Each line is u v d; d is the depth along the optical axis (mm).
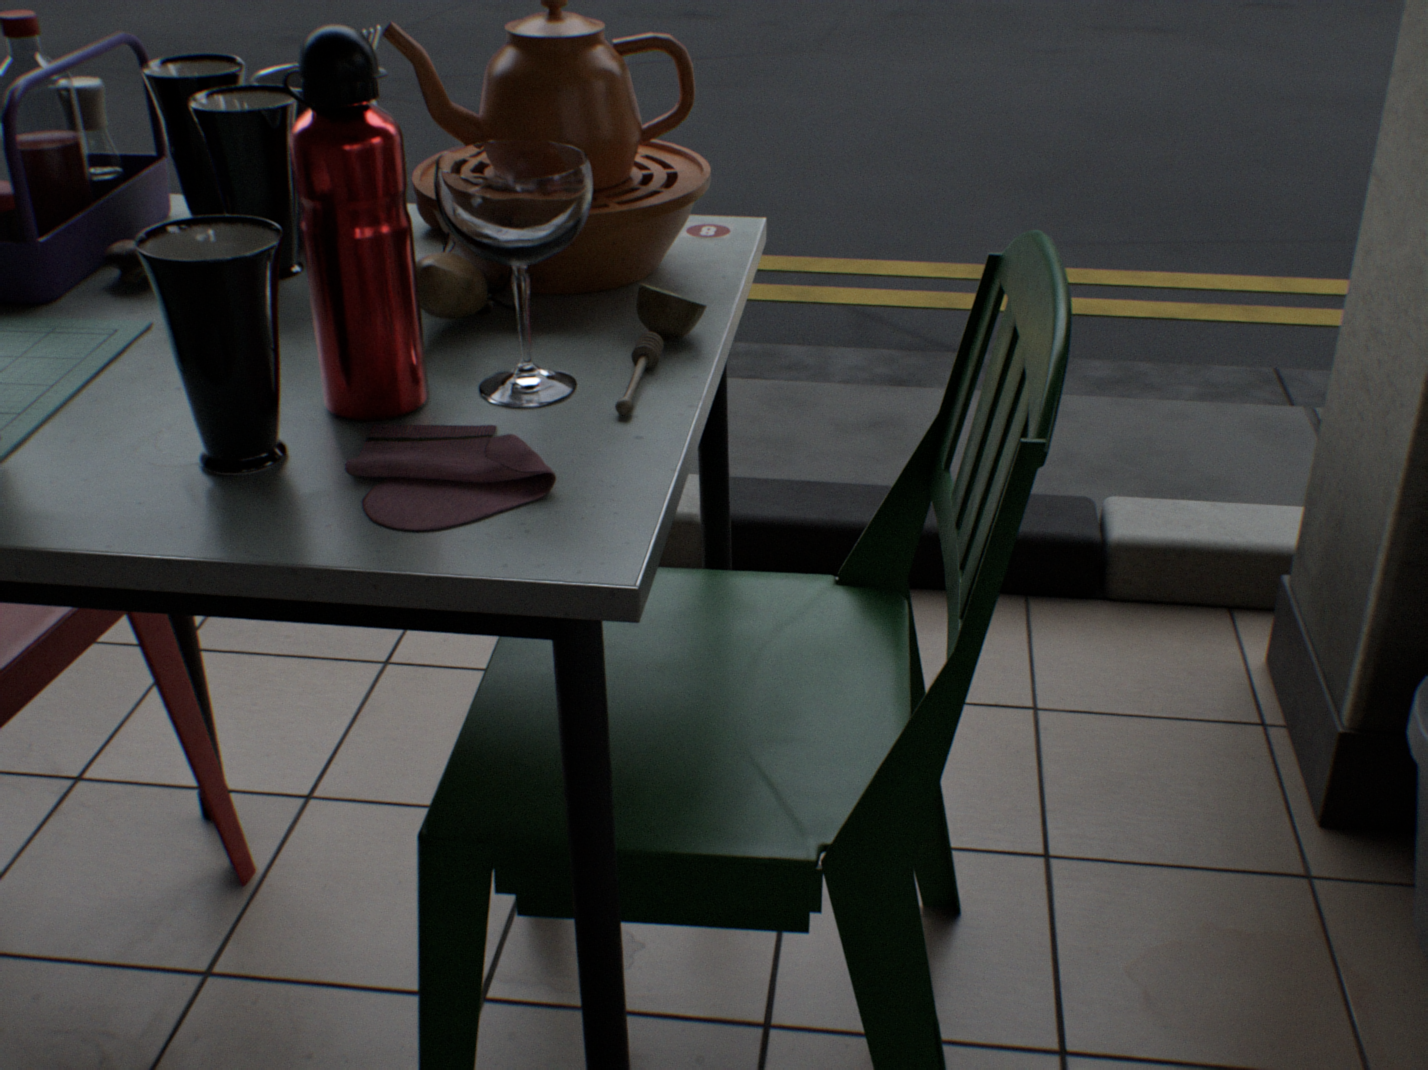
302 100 994
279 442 1024
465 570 898
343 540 929
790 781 1235
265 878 1779
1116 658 2188
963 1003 1616
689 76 1308
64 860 1805
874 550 1492
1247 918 1728
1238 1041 1572
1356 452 1825
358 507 966
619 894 1170
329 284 1027
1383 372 1739
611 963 1069
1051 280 1111
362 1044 1563
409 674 2144
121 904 1740
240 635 2230
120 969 1653
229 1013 1599
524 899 1196
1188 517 2337
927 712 1084
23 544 923
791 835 1173
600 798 1004
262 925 1712
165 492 983
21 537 930
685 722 1306
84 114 1397
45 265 1260
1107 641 2226
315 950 1679
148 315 1254
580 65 1242
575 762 989
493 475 981
